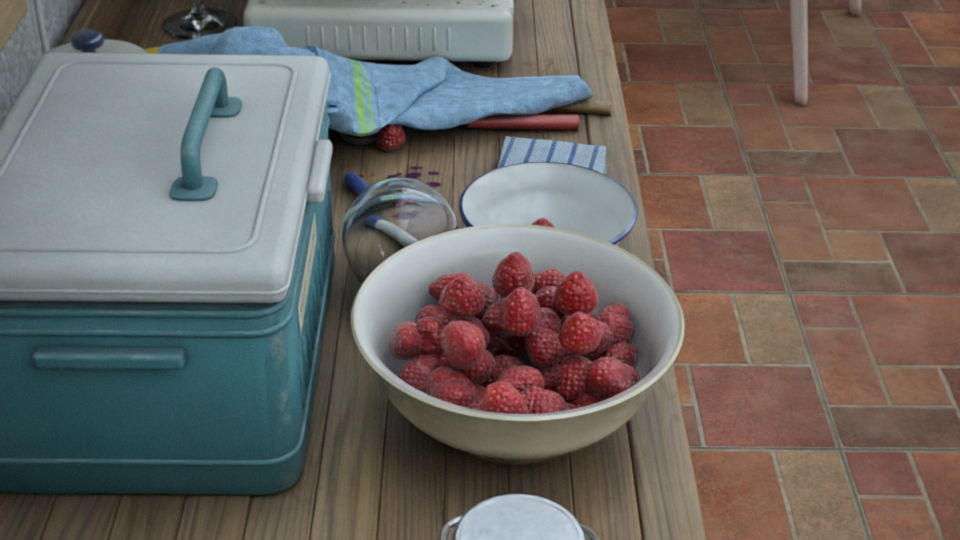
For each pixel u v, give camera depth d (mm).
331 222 1071
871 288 2682
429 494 905
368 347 888
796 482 2224
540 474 923
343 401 981
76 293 800
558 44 1479
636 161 3073
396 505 896
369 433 953
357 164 1258
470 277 975
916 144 3165
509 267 937
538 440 854
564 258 1004
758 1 3825
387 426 960
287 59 1024
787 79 3428
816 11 3777
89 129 930
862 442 2308
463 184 1233
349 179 1213
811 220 2884
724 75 3439
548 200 1163
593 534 598
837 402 2393
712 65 3485
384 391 907
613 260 984
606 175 1142
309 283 937
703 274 2710
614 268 984
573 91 1321
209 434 866
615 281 985
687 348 2511
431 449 941
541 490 910
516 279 936
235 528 876
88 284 796
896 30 3684
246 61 1020
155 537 868
